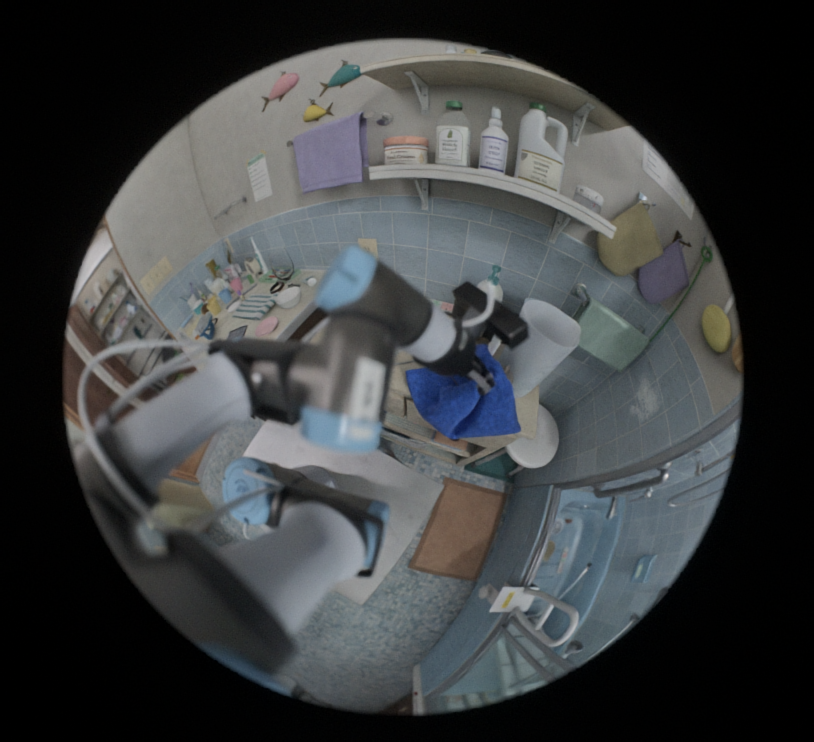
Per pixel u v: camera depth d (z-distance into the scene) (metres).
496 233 0.370
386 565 0.252
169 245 0.345
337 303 0.134
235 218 0.521
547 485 0.665
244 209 0.474
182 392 0.072
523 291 0.465
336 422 0.113
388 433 0.972
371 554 0.137
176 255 0.428
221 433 1.155
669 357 0.177
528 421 0.391
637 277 0.206
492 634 0.233
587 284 0.332
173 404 0.063
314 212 0.471
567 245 0.292
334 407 0.115
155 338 1.210
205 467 0.973
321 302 0.134
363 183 0.361
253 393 0.127
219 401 0.098
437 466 1.079
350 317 0.130
